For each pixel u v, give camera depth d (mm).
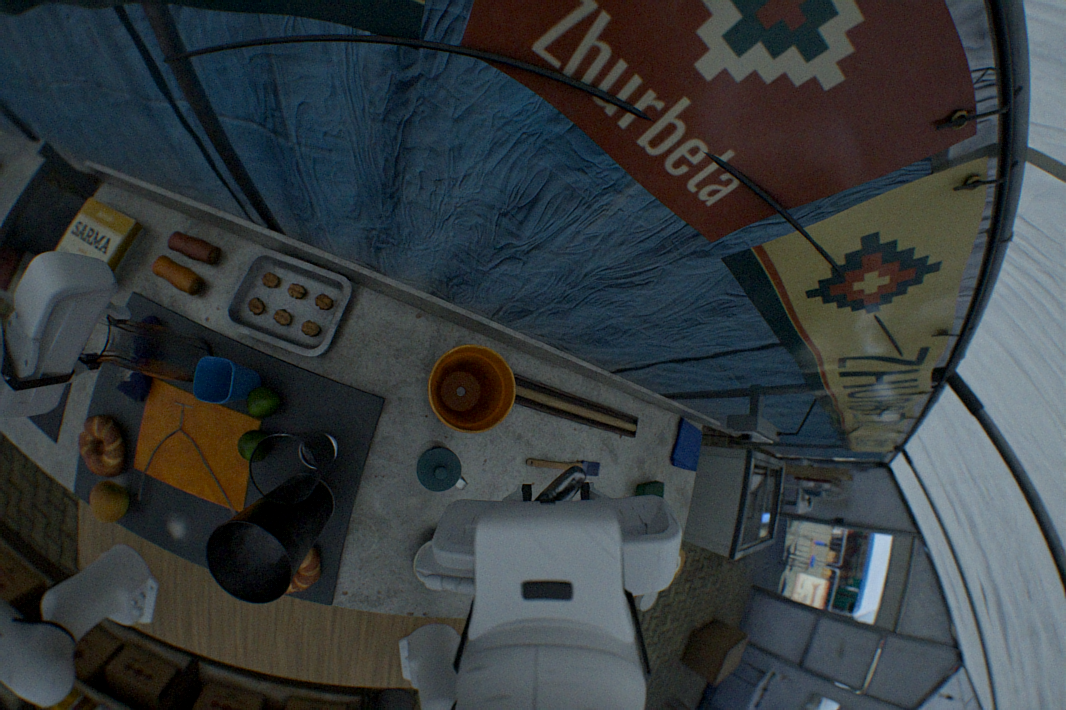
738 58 133
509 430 542
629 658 71
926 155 91
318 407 368
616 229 536
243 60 199
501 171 455
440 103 313
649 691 1580
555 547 92
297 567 192
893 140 108
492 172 458
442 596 416
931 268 173
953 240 124
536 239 613
